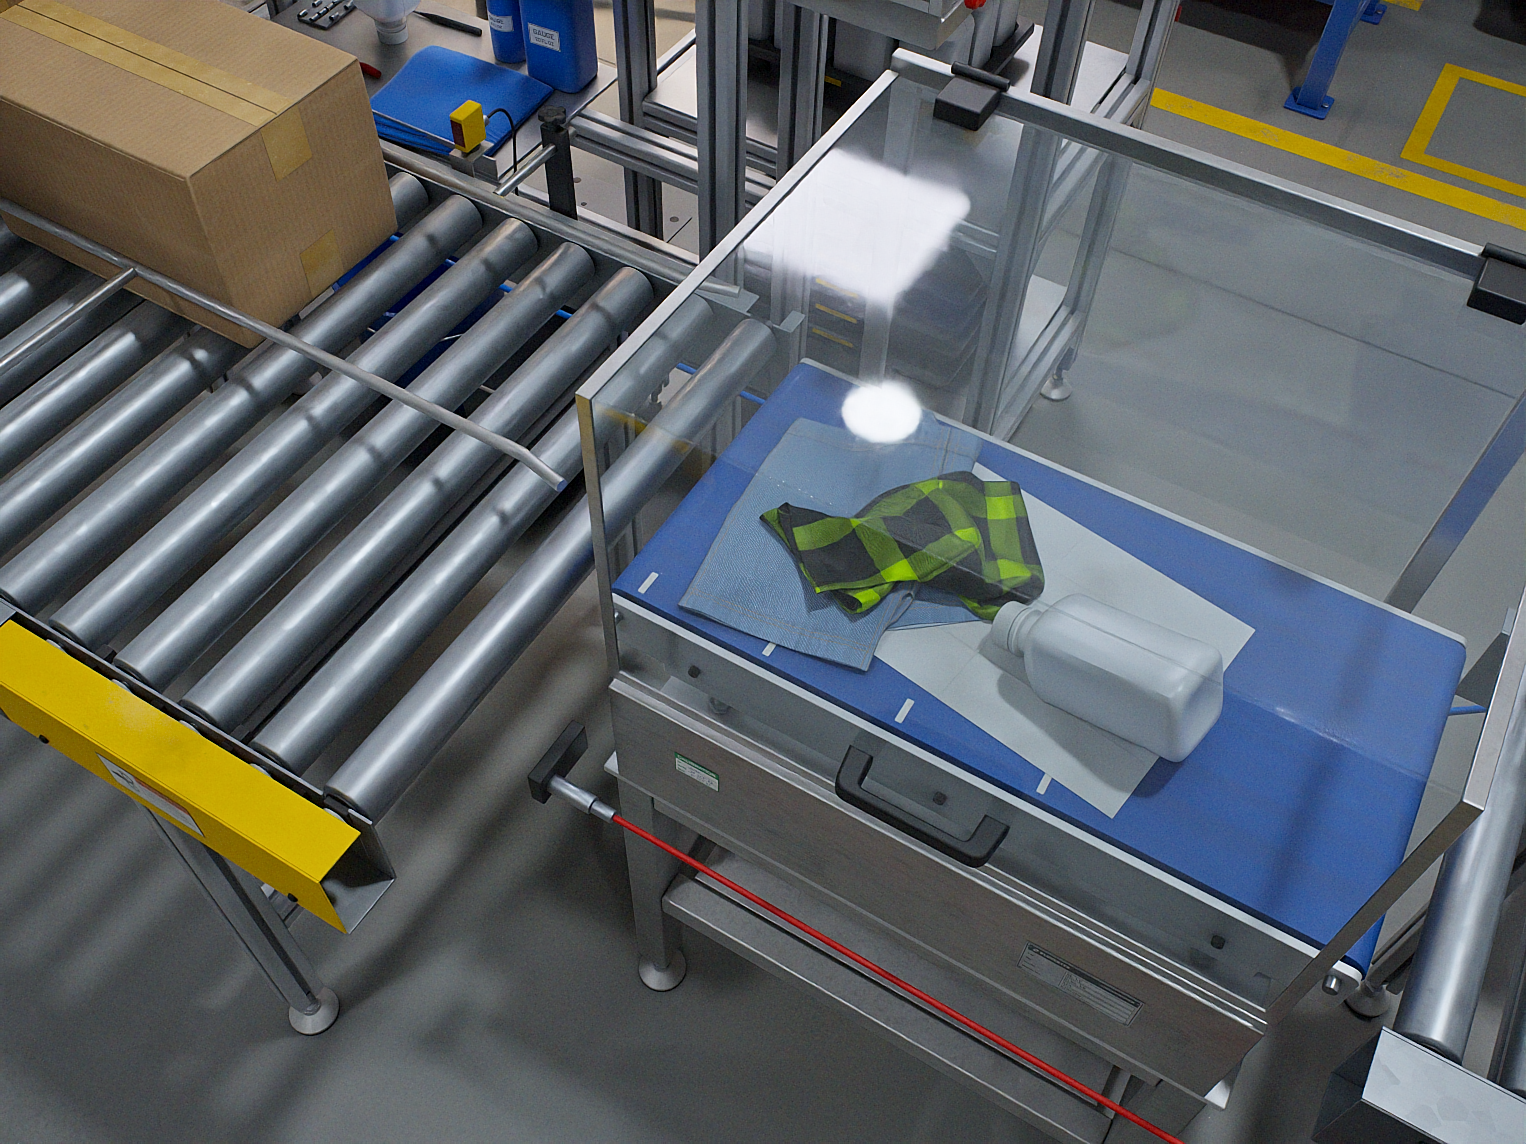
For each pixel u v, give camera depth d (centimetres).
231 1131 156.0
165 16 131.2
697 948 171.2
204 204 119.1
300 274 133.6
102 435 125.5
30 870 174.8
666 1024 165.2
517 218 146.9
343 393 129.8
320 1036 163.0
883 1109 159.8
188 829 110.1
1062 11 140.0
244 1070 160.2
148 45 128.0
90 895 173.0
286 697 128.3
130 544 207.9
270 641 111.6
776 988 168.3
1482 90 296.8
